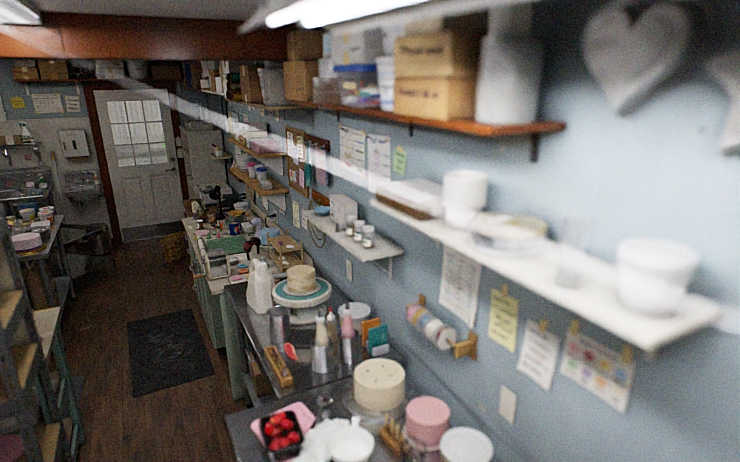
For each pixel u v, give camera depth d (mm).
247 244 3400
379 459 1600
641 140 1022
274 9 816
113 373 3578
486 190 1385
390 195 1628
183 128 5904
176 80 6120
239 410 3180
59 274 4868
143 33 2061
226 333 3099
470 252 1247
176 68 5852
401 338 2218
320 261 3112
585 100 1131
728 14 844
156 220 6501
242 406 3219
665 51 902
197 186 5704
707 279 945
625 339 1134
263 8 959
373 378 1851
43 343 2347
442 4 673
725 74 819
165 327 4226
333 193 2710
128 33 2035
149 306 4621
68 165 5822
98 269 5512
